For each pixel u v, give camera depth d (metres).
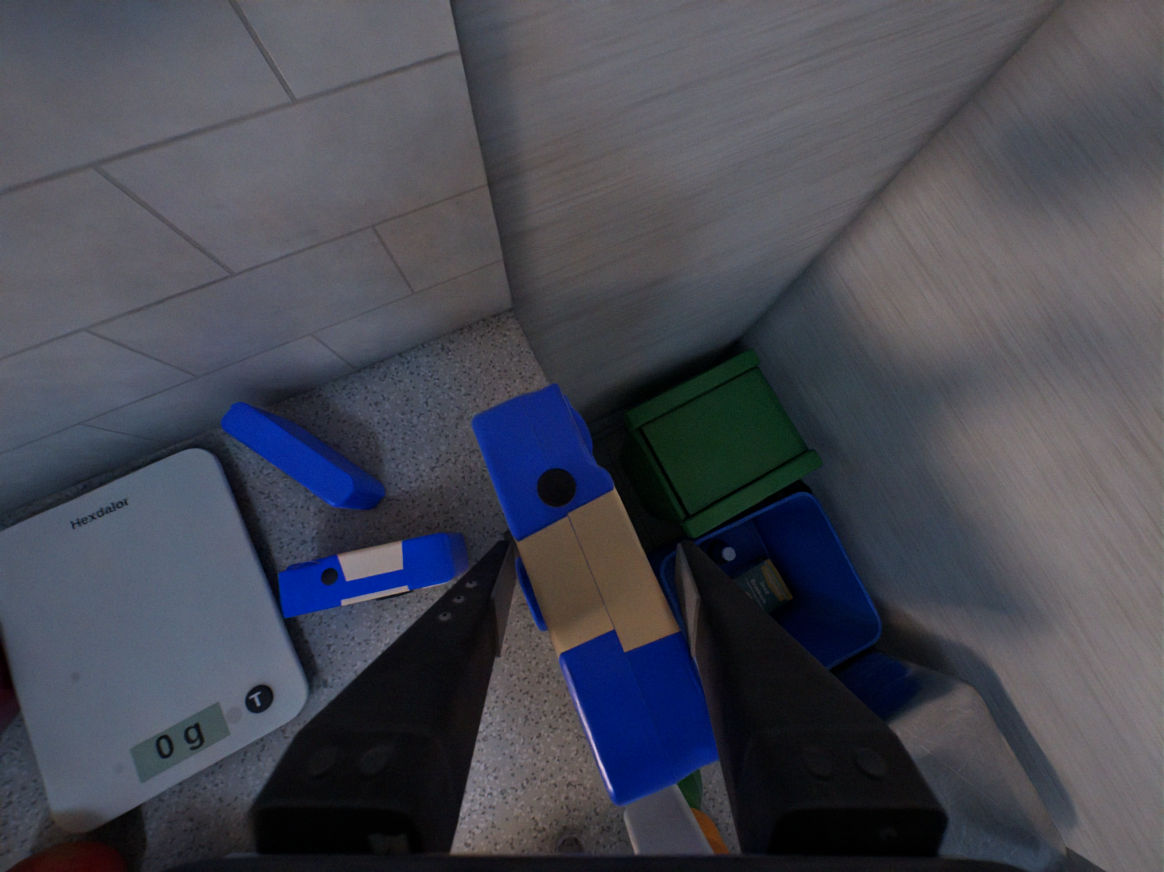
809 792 0.068
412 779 0.071
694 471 0.889
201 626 0.329
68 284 0.207
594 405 1.018
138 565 0.334
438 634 0.100
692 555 0.133
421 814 0.070
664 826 0.164
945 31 0.347
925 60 0.370
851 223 0.663
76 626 0.323
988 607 0.734
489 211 0.287
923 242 0.579
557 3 0.201
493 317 0.412
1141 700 0.573
